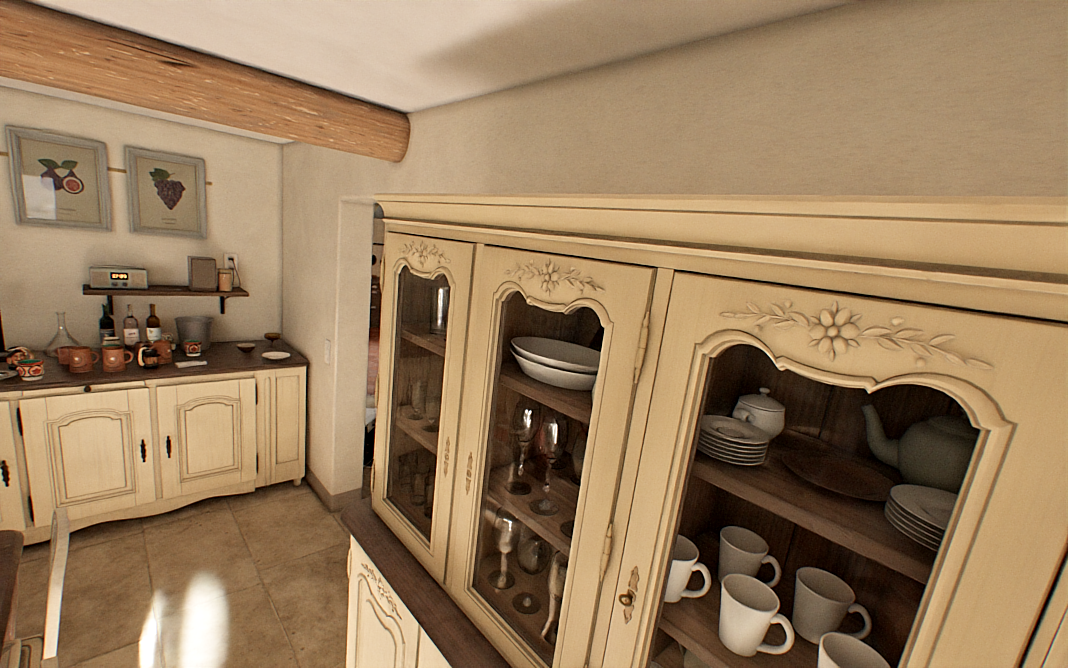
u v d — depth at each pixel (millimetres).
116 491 2699
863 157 867
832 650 699
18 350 2491
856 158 875
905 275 514
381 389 1520
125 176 2942
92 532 2727
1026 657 468
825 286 577
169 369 2781
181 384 2783
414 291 1581
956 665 502
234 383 2961
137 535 2746
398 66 1492
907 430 744
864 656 682
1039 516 450
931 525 565
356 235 2843
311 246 3132
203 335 3195
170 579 2456
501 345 1078
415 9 1091
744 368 1027
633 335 782
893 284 528
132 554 2596
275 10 1186
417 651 1302
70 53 1373
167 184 3076
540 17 1058
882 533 604
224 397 2939
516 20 1086
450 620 1216
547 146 1462
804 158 938
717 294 671
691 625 811
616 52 1196
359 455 3213
